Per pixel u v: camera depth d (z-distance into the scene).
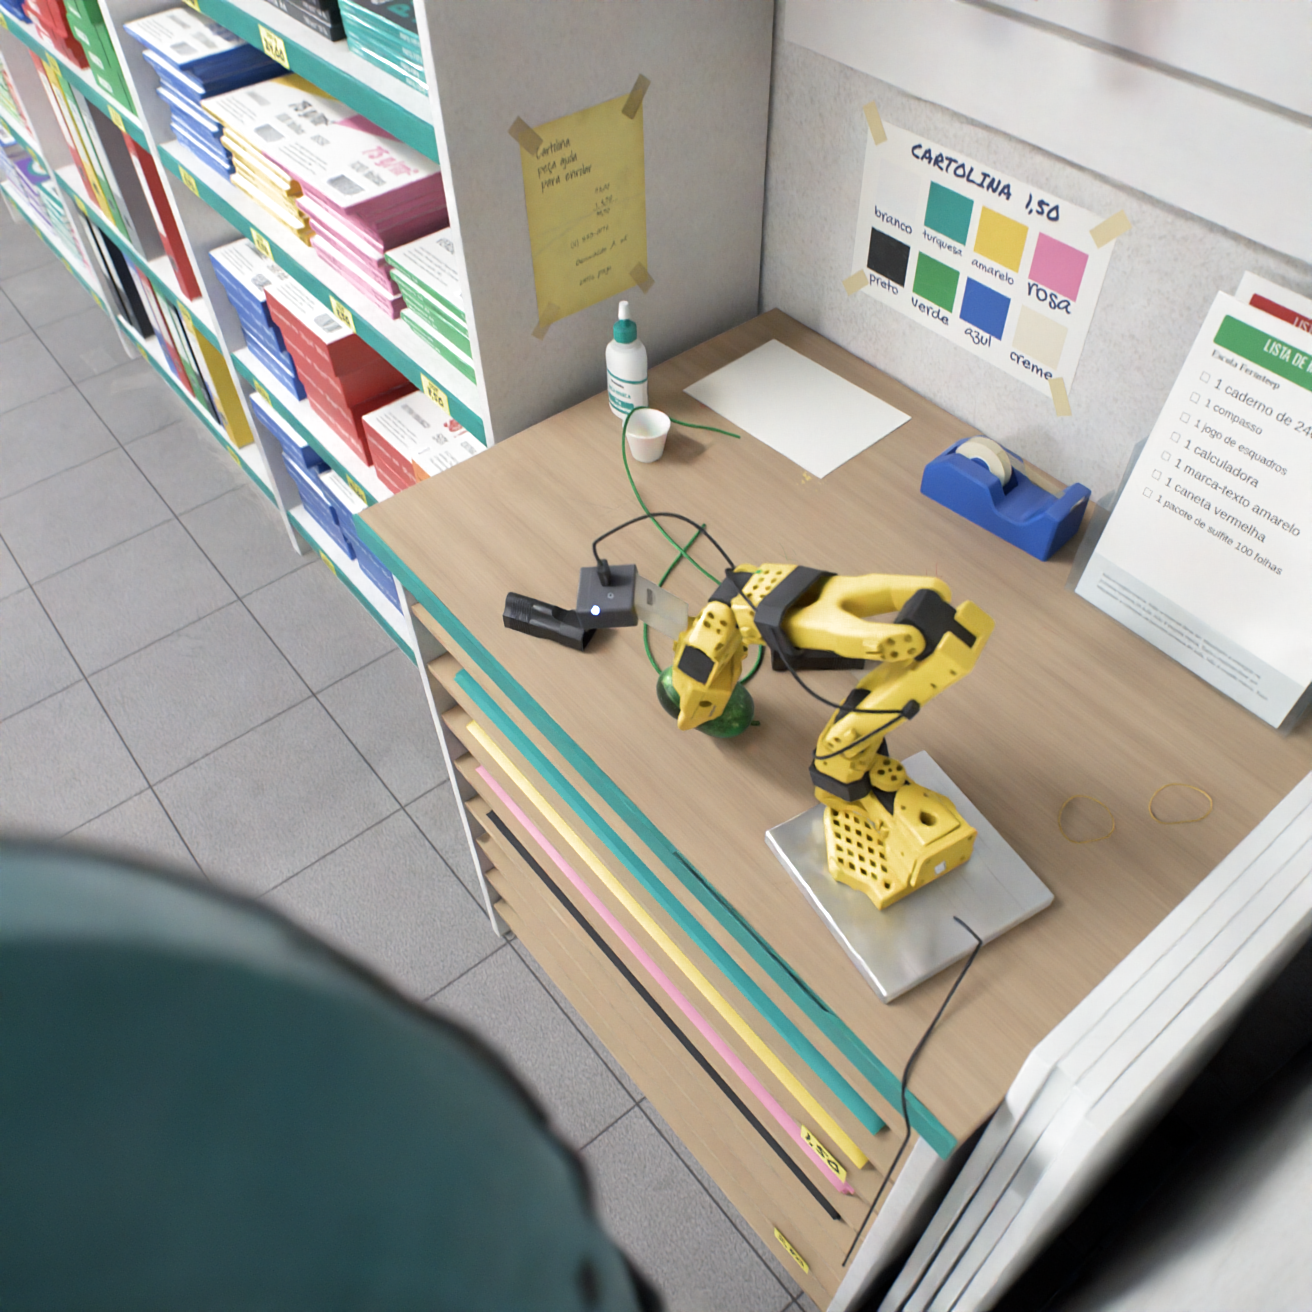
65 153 2.534
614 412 1.218
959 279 1.113
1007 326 1.095
